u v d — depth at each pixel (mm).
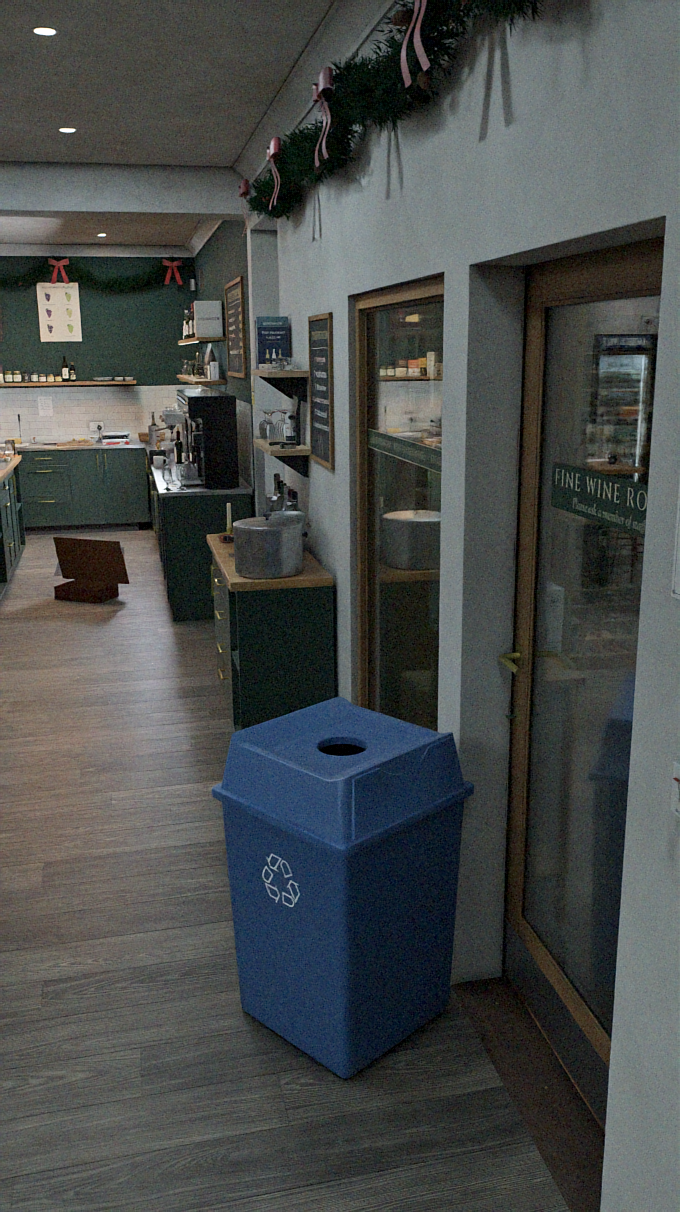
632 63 1674
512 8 1965
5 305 10510
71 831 4012
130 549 9771
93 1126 2479
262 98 4517
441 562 2878
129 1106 2544
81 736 5008
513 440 2640
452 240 2611
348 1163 2357
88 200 6055
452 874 2766
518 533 2717
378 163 3273
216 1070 2668
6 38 3619
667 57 1570
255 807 2604
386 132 3158
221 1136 2443
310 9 3348
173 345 10958
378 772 2473
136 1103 2553
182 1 3258
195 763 4663
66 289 10583
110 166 6035
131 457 10549
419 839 2624
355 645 4184
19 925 3356
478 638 2758
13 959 3167
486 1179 2308
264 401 6673
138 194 6104
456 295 2608
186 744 4890
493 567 2716
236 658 4598
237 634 4701
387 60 2511
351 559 4089
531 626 2676
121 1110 2530
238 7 3321
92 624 7078
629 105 1692
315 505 4755
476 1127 2462
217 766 4626
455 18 2228
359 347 3835
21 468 10346
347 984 2528
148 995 2982
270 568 4307
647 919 1809
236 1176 2324
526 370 2594
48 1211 2235
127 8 3319
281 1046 2757
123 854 3823
